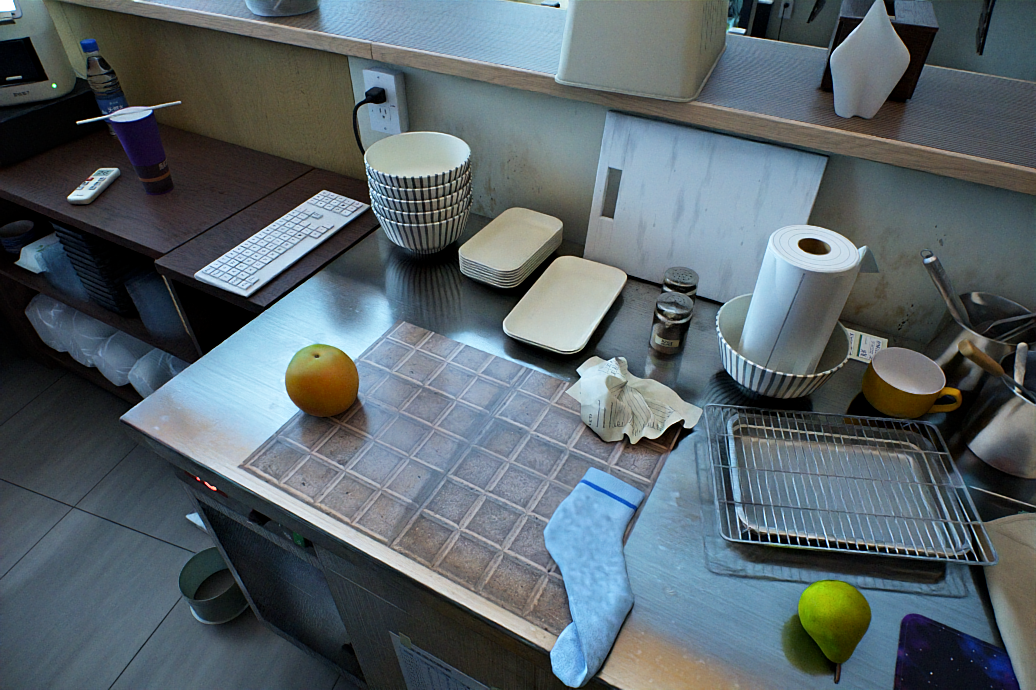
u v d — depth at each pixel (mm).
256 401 949
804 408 946
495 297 1143
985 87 1056
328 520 797
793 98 1004
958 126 930
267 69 1423
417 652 912
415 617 840
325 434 901
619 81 1008
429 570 748
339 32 1252
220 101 1560
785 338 870
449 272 1200
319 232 1281
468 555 762
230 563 1210
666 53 960
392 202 1127
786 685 653
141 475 1831
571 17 985
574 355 1030
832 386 981
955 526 768
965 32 3925
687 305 992
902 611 713
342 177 1484
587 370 979
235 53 1442
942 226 953
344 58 1304
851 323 1096
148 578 1594
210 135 1655
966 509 814
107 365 1882
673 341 1015
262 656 1455
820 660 672
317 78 1369
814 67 1118
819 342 878
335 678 1421
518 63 1117
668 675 661
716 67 1111
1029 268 928
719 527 749
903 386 969
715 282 1121
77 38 1686
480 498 823
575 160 1187
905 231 982
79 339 1919
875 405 924
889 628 698
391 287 1164
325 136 1459
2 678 1408
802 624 677
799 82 1060
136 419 920
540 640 687
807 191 994
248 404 944
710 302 1137
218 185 1453
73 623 1505
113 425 1973
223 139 1639
